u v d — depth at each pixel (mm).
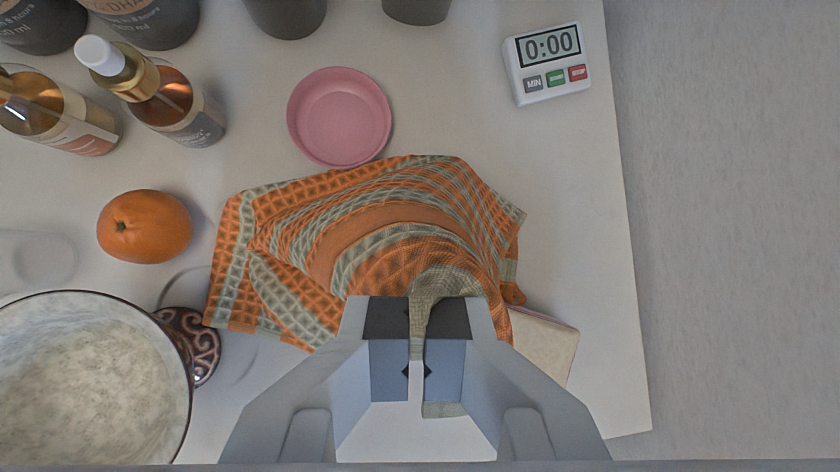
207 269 316
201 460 311
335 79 323
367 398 81
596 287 359
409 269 100
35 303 202
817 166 220
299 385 63
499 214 314
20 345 214
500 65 353
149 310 309
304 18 306
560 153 358
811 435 239
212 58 321
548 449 54
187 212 296
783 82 233
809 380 236
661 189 341
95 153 296
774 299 252
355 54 336
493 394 71
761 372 266
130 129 311
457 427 339
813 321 231
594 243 360
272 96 326
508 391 67
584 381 355
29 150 301
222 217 308
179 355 209
